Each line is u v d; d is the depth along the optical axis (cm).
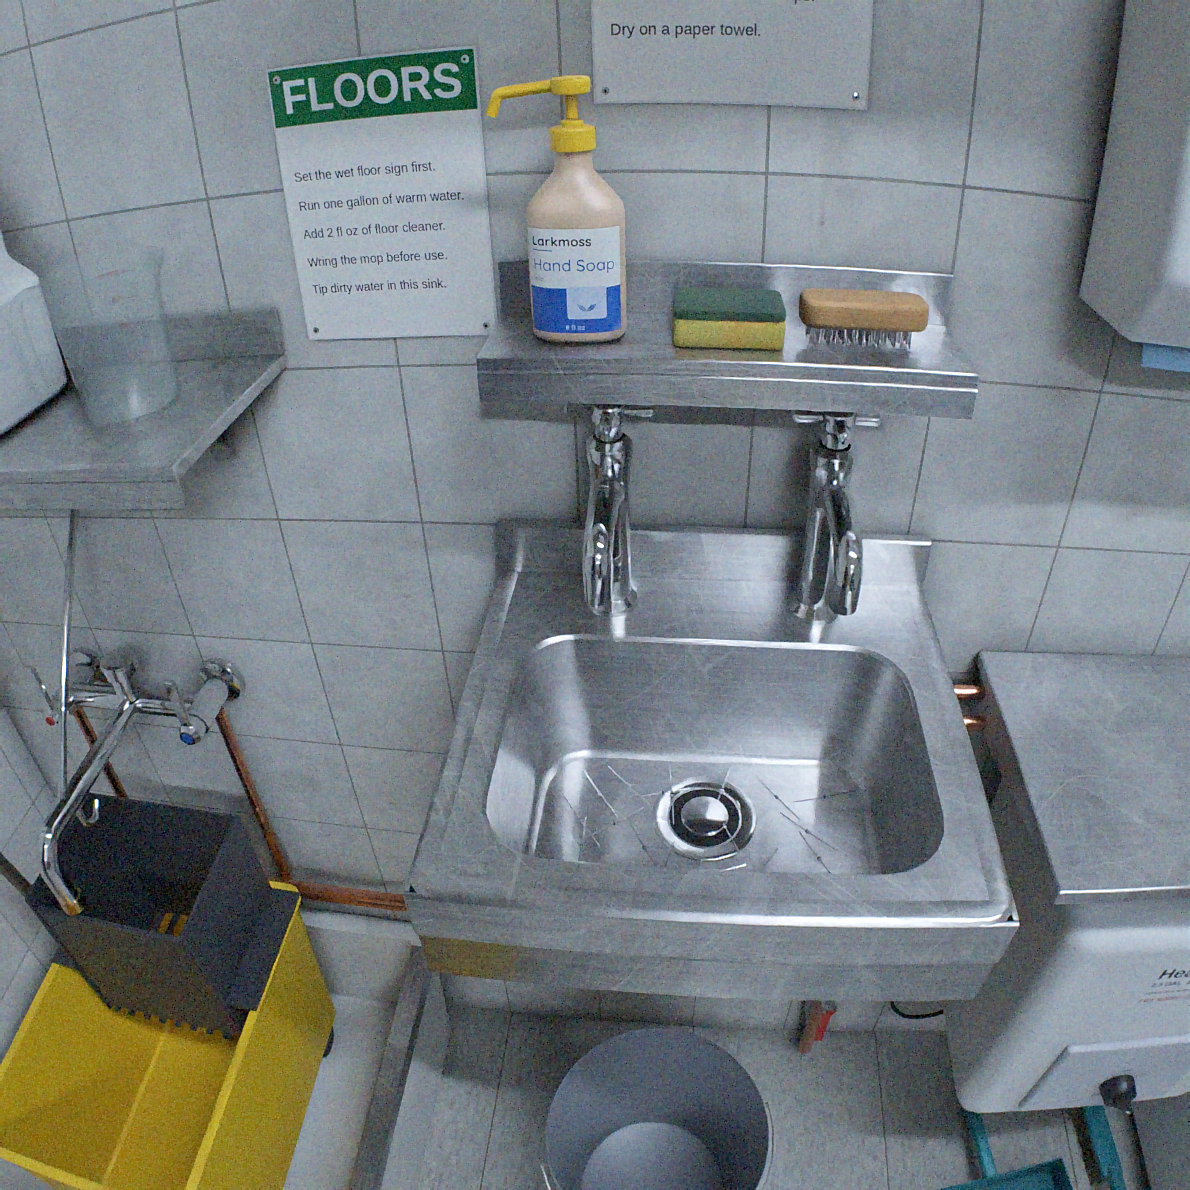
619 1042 105.4
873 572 75.3
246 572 86.0
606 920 51.3
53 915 86.7
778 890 51.5
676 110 56.8
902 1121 114.2
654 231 62.2
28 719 106.4
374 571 83.9
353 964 124.0
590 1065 104.4
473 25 54.7
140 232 65.8
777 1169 110.4
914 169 56.8
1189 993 68.3
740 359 57.2
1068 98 51.8
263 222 64.6
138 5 54.6
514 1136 116.6
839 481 64.8
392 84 57.4
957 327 63.2
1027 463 68.9
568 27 54.2
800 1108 117.7
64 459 57.4
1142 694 73.9
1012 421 66.9
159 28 55.7
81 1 54.4
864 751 72.5
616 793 74.3
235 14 55.0
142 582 88.7
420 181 61.5
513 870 53.7
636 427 71.9
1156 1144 97.3
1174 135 42.9
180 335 70.5
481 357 59.1
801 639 70.7
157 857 104.7
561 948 53.8
